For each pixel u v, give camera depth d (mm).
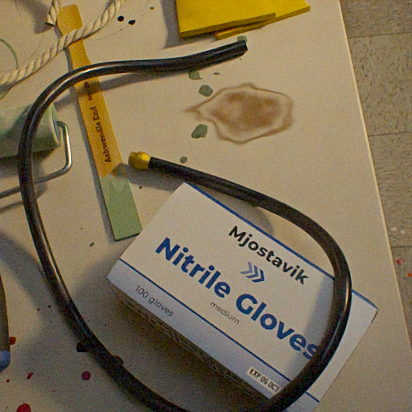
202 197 644
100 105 761
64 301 661
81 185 727
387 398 630
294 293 604
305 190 716
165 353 653
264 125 748
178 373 645
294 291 605
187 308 602
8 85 780
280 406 553
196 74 777
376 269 680
